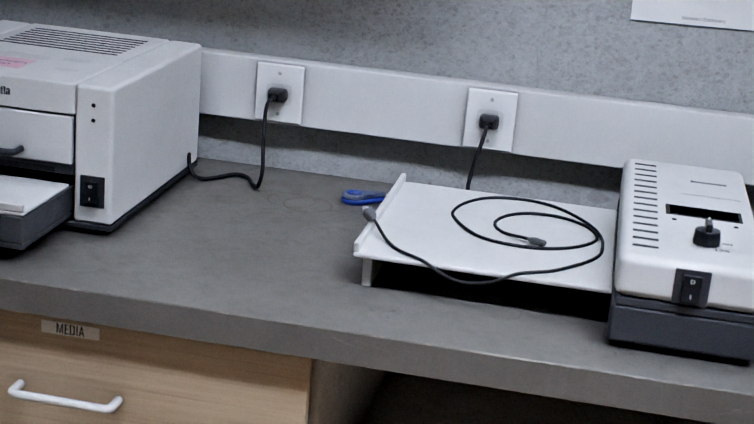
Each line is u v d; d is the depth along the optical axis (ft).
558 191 6.737
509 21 6.548
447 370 4.907
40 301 5.163
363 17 6.686
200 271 5.420
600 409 6.805
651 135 6.448
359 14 6.685
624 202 5.585
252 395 5.187
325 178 6.874
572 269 5.329
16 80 5.587
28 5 7.020
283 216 6.206
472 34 6.602
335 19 6.717
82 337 5.262
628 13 6.425
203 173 6.773
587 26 6.481
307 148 6.936
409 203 6.008
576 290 5.581
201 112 6.870
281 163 6.987
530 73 6.599
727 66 6.403
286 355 5.111
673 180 5.950
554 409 6.759
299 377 5.126
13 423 5.438
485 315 5.220
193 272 5.402
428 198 6.108
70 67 5.831
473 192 6.265
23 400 5.399
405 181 6.881
